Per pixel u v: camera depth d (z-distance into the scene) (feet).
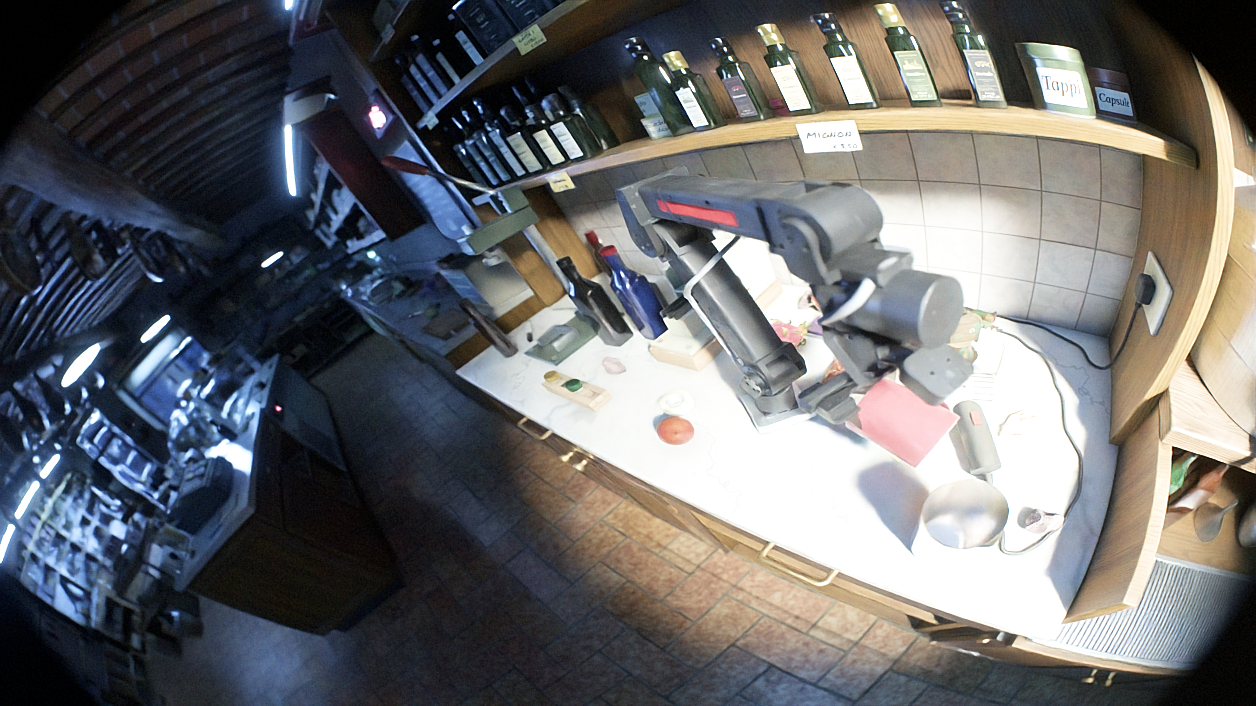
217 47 1.916
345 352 17.208
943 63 0.957
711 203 1.054
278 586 3.530
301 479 5.324
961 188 1.500
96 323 7.447
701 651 3.161
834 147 1.202
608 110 2.453
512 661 3.560
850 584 2.272
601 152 2.238
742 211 0.968
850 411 1.078
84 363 2.860
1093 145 0.740
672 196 1.196
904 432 1.142
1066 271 1.359
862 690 2.143
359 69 3.406
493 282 4.784
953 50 0.853
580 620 3.906
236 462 4.444
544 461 6.442
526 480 6.216
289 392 9.134
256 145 7.273
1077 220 1.112
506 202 2.645
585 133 2.114
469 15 1.412
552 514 5.463
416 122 2.694
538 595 4.363
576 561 4.667
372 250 9.257
